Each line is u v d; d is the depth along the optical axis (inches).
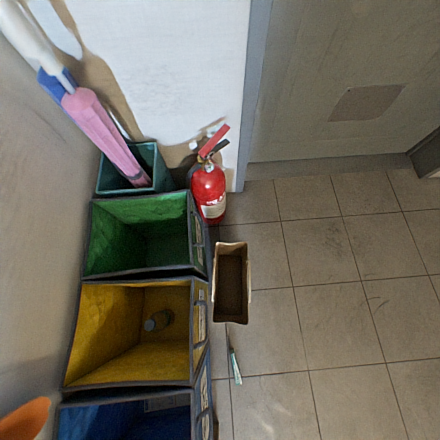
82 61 16.20
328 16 19.70
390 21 20.50
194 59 16.73
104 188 23.35
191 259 19.34
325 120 32.26
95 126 14.78
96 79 17.60
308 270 34.44
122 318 25.67
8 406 12.73
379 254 35.36
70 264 18.75
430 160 38.05
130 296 28.07
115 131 16.47
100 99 19.36
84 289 19.14
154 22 14.28
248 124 23.48
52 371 16.03
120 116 21.32
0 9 7.51
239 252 31.98
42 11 13.28
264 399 28.34
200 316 22.81
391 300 32.77
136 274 21.58
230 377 29.23
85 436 17.95
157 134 24.09
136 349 26.63
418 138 38.40
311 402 28.21
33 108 16.13
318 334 31.11
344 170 41.17
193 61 16.87
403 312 32.15
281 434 27.04
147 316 31.85
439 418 27.58
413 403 28.15
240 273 34.17
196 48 16.00
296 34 20.90
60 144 18.65
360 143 38.39
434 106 31.37
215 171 25.06
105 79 17.66
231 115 22.36
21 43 8.44
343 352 30.28
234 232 36.80
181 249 35.54
